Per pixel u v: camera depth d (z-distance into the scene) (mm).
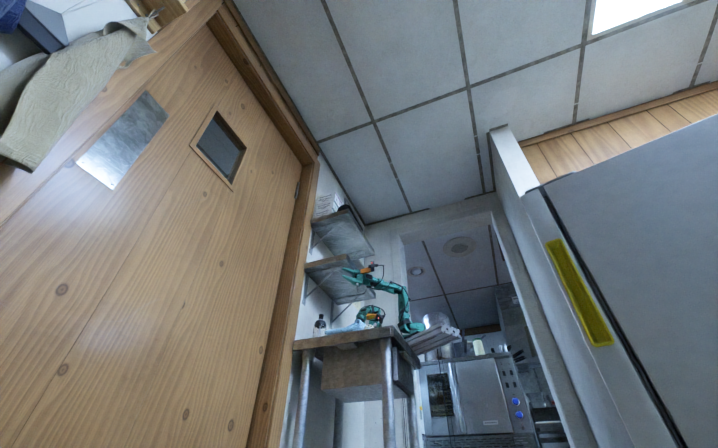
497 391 2997
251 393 1184
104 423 735
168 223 1025
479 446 2851
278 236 1626
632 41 1701
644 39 1693
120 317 821
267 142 1751
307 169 2075
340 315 1929
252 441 1110
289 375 1290
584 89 1898
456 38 1701
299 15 1631
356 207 2732
